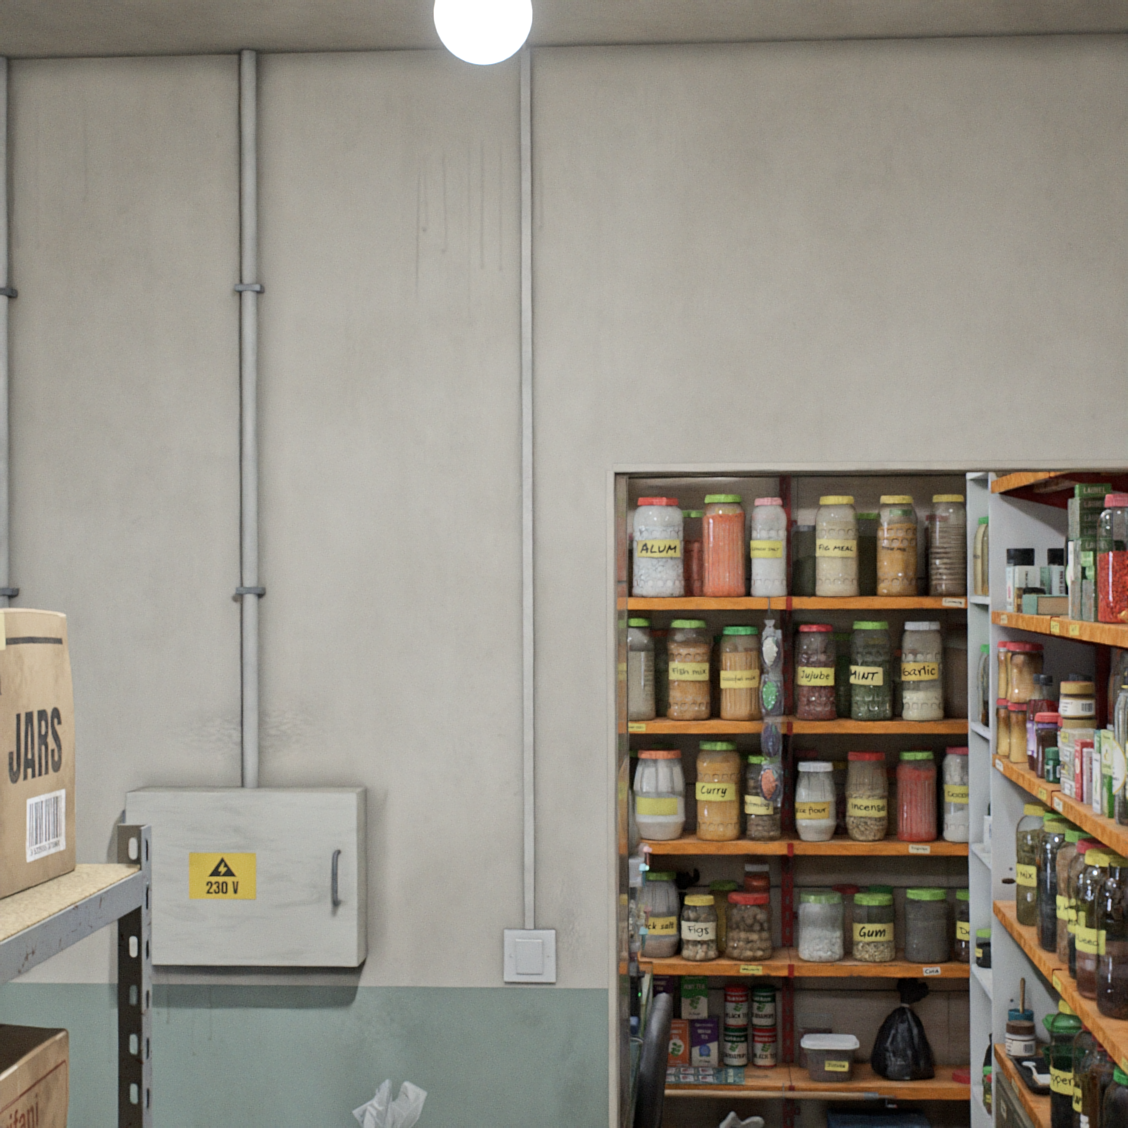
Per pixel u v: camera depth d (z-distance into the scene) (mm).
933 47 3339
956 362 3334
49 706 1951
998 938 5470
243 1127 3413
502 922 3383
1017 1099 5163
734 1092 6167
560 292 3381
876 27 3272
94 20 3210
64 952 3437
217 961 3318
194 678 3423
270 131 3418
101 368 3437
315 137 3413
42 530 3443
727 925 6393
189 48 3382
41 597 3443
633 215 3373
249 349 3384
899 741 6478
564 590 3379
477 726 3388
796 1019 6497
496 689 3386
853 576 6212
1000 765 5289
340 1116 3402
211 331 3424
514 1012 3381
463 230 3394
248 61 3387
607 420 3375
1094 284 3318
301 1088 3407
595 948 3372
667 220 3369
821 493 6499
